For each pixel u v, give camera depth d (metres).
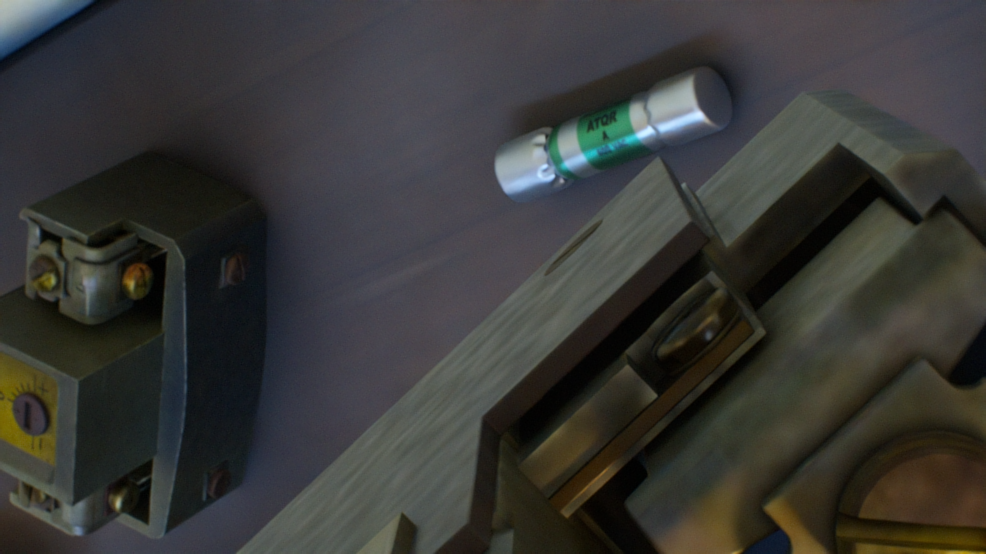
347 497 0.128
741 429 0.104
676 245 0.112
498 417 0.114
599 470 0.110
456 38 0.523
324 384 0.578
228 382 0.575
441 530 0.096
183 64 0.568
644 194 0.135
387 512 0.112
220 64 0.562
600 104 0.509
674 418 0.110
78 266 0.544
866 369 0.103
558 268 0.138
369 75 0.539
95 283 0.545
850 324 0.104
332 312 0.569
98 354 0.545
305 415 0.585
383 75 0.537
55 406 0.547
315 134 0.554
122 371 0.548
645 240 0.119
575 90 0.511
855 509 0.100
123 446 0.559
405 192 0.545
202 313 0.558
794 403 0.104
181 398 0.562
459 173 0.535
